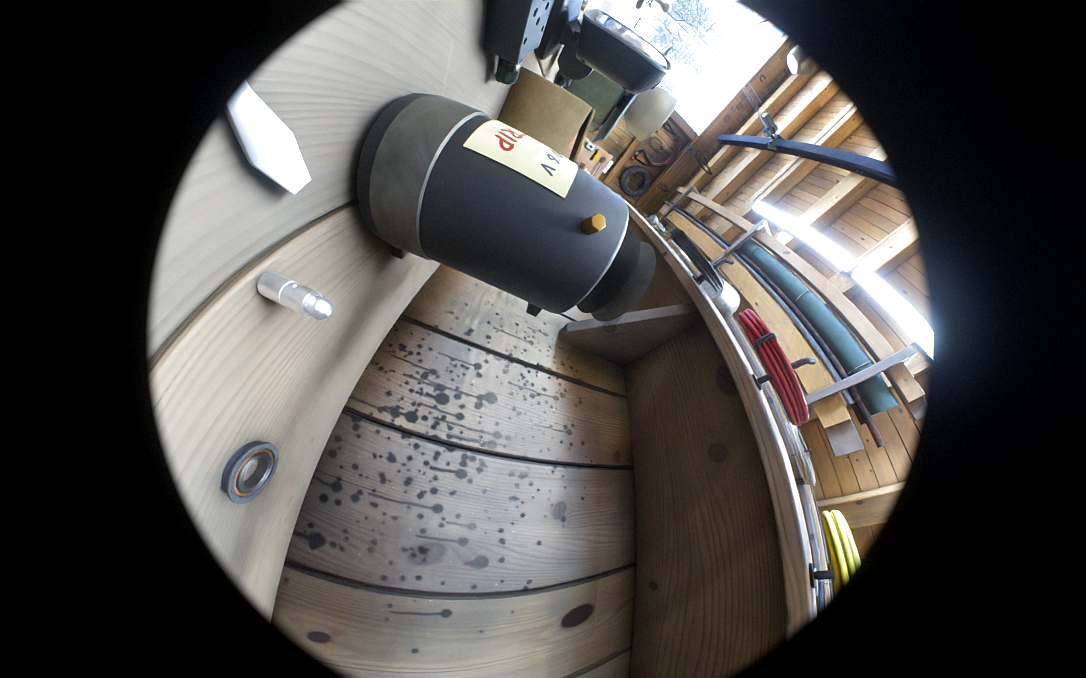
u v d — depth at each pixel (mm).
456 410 214
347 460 130
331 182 54
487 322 301
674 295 345
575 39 107
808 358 116
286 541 55
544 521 187
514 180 75
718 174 2502
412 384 203
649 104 296
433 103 57
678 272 296
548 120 170
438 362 233
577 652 95
